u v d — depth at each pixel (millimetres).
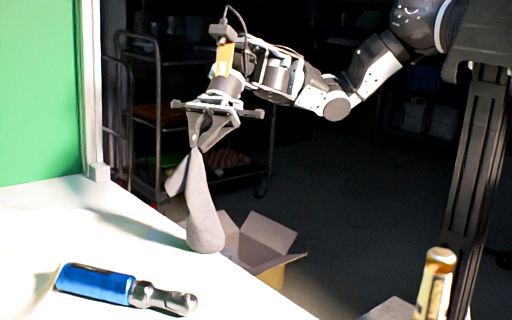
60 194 1135
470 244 939
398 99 4988
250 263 2397
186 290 808
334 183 3545
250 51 934
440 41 904
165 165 2796
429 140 4073
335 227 2878
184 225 2312
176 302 726
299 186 3452
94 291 750
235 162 3103
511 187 2415
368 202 3255
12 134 1135
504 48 809
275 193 3308
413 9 924
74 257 878
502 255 2515
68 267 766
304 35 4836
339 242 2706
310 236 2754
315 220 2951
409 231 2882
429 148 4526
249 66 939
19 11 1071
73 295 776
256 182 3475
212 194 3230
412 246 2709
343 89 1028
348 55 5422
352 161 4038
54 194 1133
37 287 785
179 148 3416
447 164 4112
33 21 1094
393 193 3430
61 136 1207
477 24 833
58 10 1121
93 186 1191
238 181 3473
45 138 1184
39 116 1161
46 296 721
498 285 2376
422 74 3900
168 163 2834
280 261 2080
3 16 1054
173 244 949
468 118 903
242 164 3138
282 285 2255
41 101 1154
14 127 1133
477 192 914
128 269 856
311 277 2357
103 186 1194
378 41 974
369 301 2196
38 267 840
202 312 756
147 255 904
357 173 3773
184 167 850
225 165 3077
